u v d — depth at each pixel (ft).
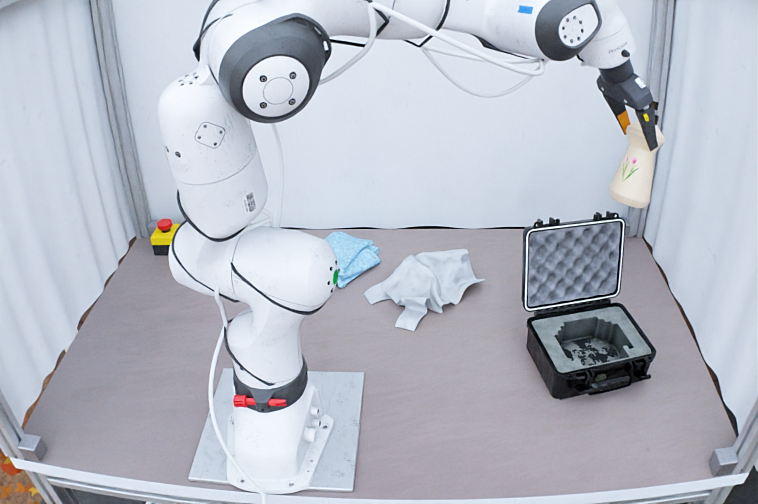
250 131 2.383
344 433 3.427
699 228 3.932
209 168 2.283
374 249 5.004
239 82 1.932
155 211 5.430
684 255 4.169
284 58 1.928
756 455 2.832
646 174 3.061
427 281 4.418
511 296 4.474
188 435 3.460
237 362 3.048
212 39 2.096
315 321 4.332
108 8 4.328
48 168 3.904
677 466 3.050
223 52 1.996
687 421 3.320
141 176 5.171
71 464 3.226
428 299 4.289
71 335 4.179
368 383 3.804
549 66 4.490
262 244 2.735
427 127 4.863
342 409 3.585
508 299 4.446
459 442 3.370
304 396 3.254
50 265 3.940
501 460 3.238
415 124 4.861
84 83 4.343
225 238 2.582
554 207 5.154
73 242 4.277
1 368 3.327
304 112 4.828
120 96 4.671
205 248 2.625
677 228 4.337
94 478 3.211
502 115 4.759
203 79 2.166
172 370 3.936
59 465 3.212
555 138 4.811
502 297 4.470
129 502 6.037
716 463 2.925
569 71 4.500
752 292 3.155
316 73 2.029
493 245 5.054
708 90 3.613
